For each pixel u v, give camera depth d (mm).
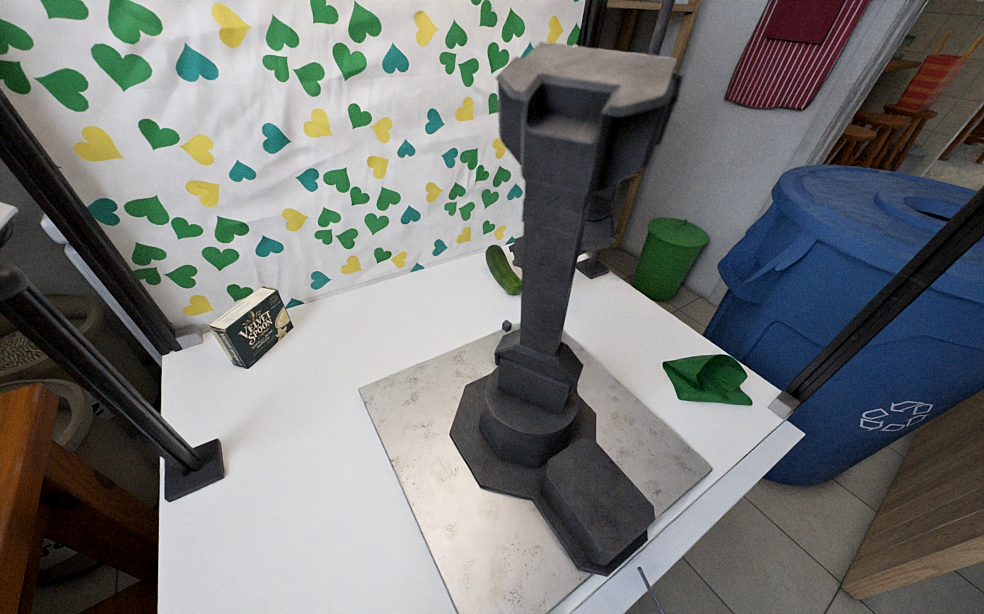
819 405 996
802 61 1347
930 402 885
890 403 908
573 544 418
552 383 430
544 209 245
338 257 712
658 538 452
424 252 816
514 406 465
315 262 693
